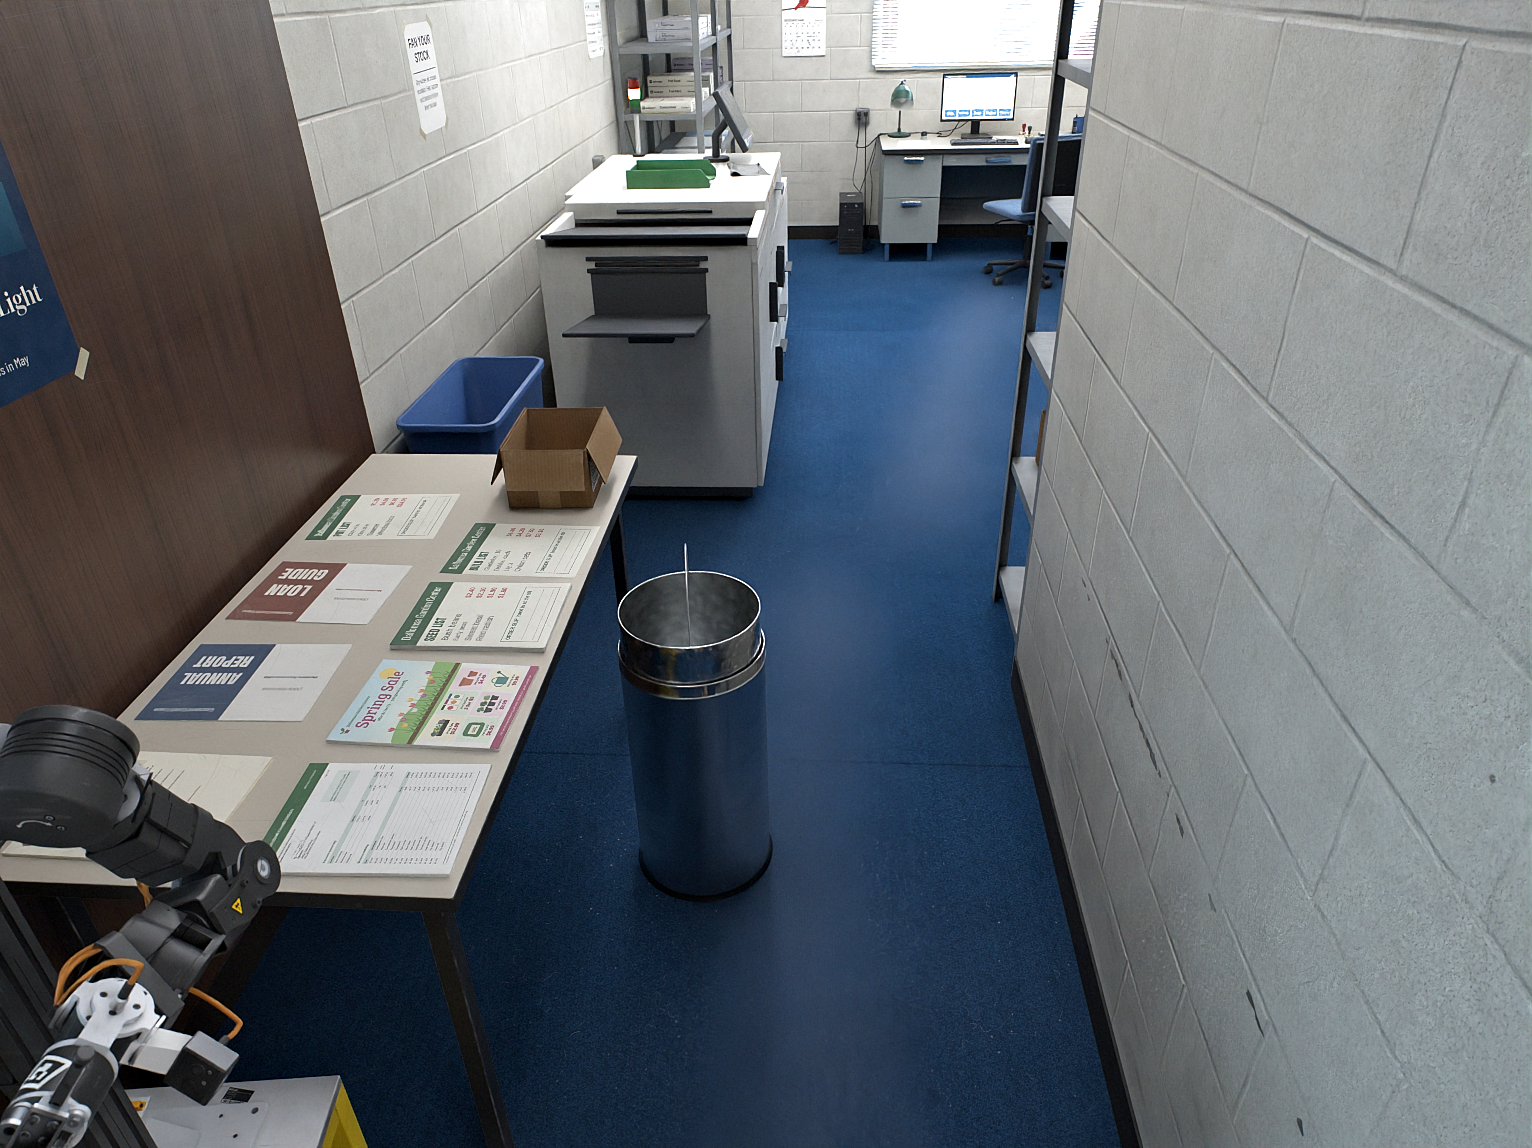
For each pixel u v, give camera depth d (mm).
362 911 2232
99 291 1639
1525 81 773
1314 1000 1082
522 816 2473
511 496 2250
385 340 2687
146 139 1744
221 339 1967
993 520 3734
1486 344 814
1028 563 2692
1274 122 1215
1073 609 2177
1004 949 2106
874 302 6210
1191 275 1490
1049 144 2578
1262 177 1247
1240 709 1288
